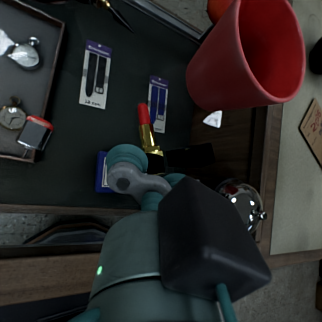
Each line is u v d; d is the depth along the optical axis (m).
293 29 0.188
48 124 0.151
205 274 0.050
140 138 0.195
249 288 0.057
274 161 0.324
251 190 0.232
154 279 0.059
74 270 0.174
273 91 0.204
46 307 0.713
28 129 0.145
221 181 0.247
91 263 0.181
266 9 0.183
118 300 0.056
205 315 0.056
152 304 0.053
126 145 0.132
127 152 0.132
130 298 0.055
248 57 0.230
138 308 0.053
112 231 0.083
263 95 0.160
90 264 0.180
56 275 0.167
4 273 0.150
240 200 0.220
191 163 0.178
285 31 0.193
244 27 0.203
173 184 0.146
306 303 2.103
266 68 0.219
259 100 0.170
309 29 0.382
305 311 2.092
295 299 1.997
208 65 0.180
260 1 0.175
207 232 0.052
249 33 0.208
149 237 0.072
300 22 0.365
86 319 0.053
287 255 0.341
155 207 0.112
